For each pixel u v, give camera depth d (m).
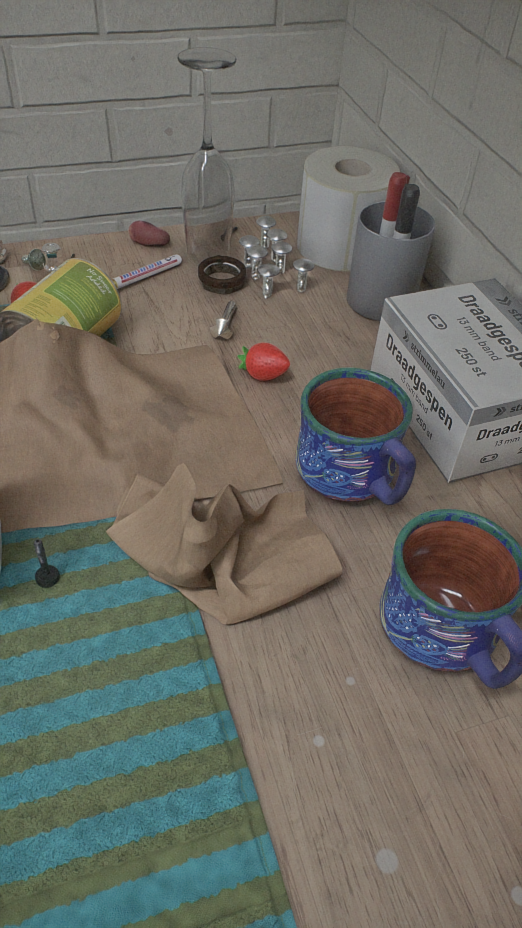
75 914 0.418
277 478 0.649
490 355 0.642
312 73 0.995
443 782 0.481
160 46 0.914
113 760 0.475
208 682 0.514
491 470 0.670
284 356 0.716
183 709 0.500
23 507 0.608
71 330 0.686
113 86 0.929
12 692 0.502
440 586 0.571
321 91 1.016
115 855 0.438
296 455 0.636
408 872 0.444
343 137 1.031
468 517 0.520
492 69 0.702
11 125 0.924
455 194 0.797
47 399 0.657
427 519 0.517
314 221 0.859
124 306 0.816
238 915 0.421
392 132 0.900
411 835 0.458
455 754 0.494
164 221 1.078
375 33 0.895
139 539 0.555
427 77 0.807
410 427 0.703
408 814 0.466
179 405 0.688
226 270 0.867
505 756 0.495
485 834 0.461
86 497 0.619
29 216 1.011
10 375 0.671
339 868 0.443
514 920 0.431
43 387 0.658
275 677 0.524
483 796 0.476
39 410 0.654
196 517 0.547
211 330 0.778
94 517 0.604
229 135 1.018
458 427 0.622
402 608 0.498
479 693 0.524
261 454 0.668
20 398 0.658
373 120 0.940
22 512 0.604
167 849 0.442
